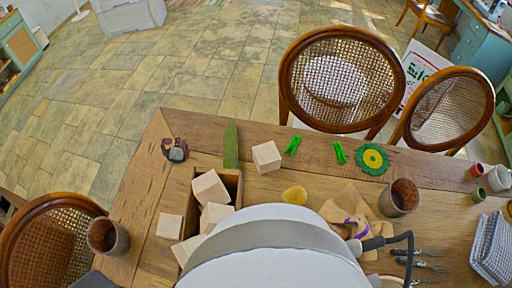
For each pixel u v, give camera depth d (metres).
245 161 0.565
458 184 0.487
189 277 0.060
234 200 0.505
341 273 0.052
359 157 0.551
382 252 0.421
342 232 0.394
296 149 0.575
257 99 1.697
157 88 1.803
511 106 1.392
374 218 0.465
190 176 0.543
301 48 0.668
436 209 0.458
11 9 1.609
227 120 0.629
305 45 0.659
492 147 1.380
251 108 1.653
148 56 2.063
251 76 1.833
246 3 2.597
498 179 0.428
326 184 0.522
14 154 1.480
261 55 1.981
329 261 0.057
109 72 1.979
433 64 1.117
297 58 0.707
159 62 1.994
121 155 1.467
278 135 0.599
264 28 2.237
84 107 1.740
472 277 0.336
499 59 1.400
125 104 1.726
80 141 1.541
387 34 2.255
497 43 1.291
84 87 1.891
